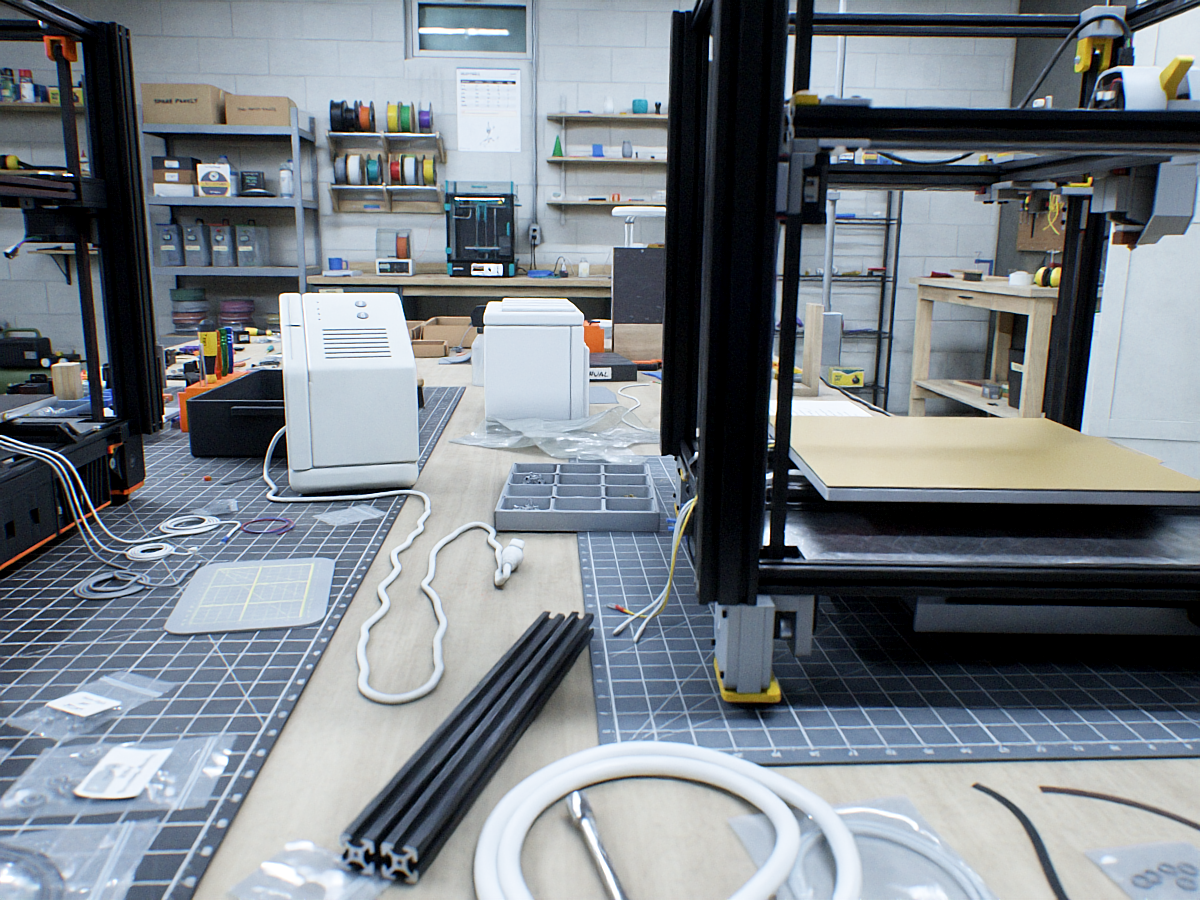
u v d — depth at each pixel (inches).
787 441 26.10
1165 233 32.43
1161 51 114.37
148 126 206.75
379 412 47.95
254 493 48.70
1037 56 220.47
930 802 22.57
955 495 28.69
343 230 230.45
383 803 21.04
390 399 47.99
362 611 33.74
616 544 41.19
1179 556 27.44
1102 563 26.75
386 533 42.34
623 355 102.65
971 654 30.51
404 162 228.00
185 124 207.09
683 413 42.72
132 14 217.92
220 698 26.99
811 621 26.49
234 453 56.41
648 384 87.87
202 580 35.98
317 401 46.89
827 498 28.77
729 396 24.24
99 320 231.58
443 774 21.93
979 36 39.85
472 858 20.32
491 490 50.31
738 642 25.67
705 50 39.55
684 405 42.65
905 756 24.37
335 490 48.25
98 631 31.47
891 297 232.52
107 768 22.93
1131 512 31.50
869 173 40.74
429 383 87.62
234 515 44.80
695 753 23.65
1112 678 28.93
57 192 40.02
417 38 226.58
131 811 21.64
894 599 35.17
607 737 25.12
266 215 228.85
